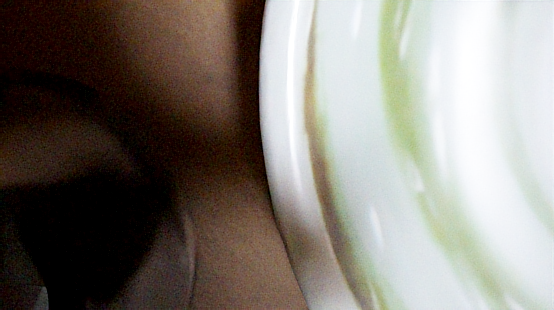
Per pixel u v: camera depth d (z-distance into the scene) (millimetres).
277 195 131
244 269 159
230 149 157
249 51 154
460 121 139
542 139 139
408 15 136
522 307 140
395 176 138
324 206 132
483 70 138
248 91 155
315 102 131
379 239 136
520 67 138
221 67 155
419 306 137
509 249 140
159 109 158
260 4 153
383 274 136
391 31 136
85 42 159
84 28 158
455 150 139
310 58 129
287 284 158
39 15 159
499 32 137
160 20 156
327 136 132
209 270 160
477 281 140
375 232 136
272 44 128
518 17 137
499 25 137
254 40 153
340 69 133
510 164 140
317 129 131
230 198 158
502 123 139
